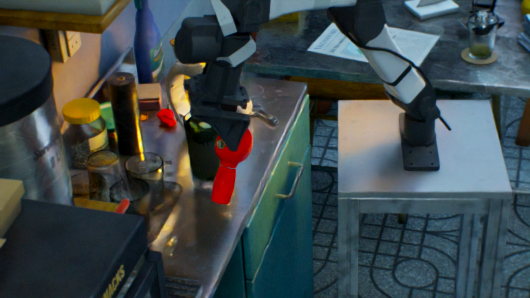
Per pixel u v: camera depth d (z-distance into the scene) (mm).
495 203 1827
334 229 3053
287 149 2089
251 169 1955
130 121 1967
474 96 3688
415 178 1859
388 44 1747
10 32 1813
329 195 3203
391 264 2904
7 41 1441
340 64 2424
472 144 1948
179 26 2702
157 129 2094
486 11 2629
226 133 1625
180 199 1880
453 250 2946
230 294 1947
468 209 1842
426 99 1850
